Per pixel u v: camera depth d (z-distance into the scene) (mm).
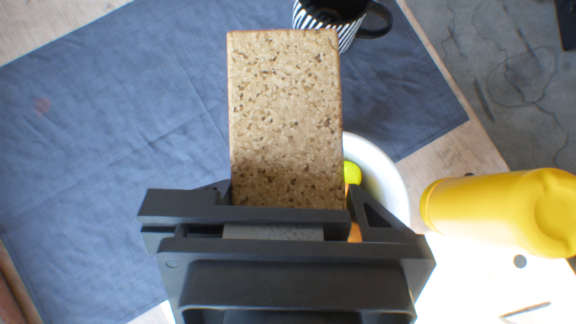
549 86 1397
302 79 193
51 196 442
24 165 444
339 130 192
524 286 449
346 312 128
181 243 132
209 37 466
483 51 1403
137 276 435
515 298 447
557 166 1368
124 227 441
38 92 453
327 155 191
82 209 441
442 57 1396
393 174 280
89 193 443
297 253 131
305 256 131
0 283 426
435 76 470
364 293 124
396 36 473
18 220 438
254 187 189
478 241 319
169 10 468
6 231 436
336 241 146
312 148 191
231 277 126
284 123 191
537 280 450
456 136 464
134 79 458
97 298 432
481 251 451
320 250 133
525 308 446
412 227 452
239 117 191
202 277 126
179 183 447
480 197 293
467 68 1395
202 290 122
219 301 119
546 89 1396
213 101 458
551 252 248
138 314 431
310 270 130
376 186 326
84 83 456
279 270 129
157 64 461
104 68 459
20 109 451
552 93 1395
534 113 1385
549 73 1402
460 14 1415
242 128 190
